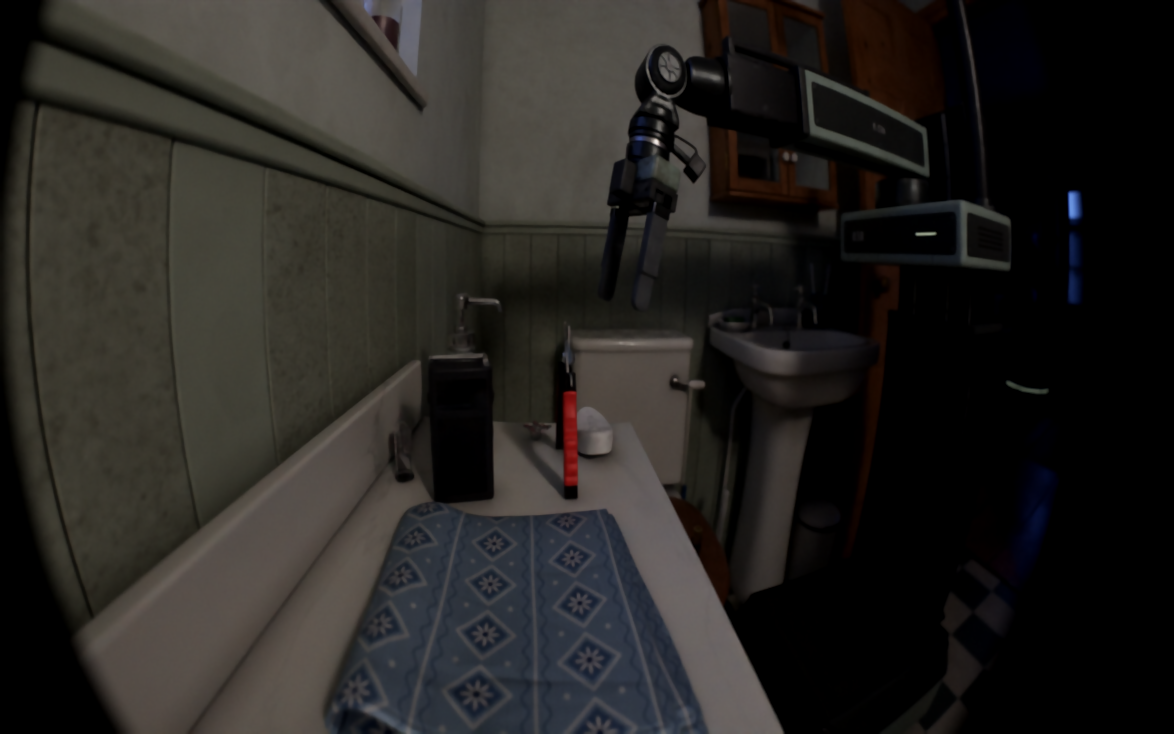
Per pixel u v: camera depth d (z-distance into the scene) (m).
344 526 0.310
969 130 0.390
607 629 0.213
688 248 1.287
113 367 0.108
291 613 0.200
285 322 0.276
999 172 2.245
